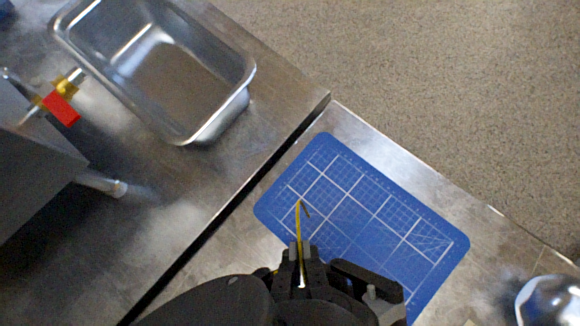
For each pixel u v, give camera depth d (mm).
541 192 1313
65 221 550
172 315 91
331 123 541
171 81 602
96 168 571
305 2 1717
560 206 1292
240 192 535
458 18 1575
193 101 585
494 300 441
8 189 366
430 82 1502
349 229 484
